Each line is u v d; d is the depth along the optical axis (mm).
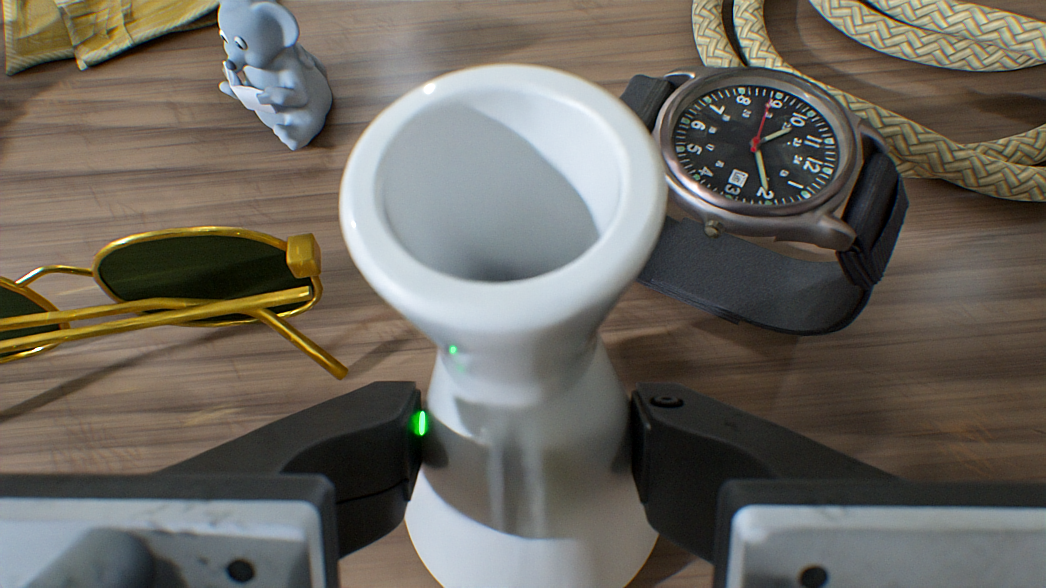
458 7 285
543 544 142
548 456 119
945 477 190
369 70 272
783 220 157
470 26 280
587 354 103
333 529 81
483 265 108
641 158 78
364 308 223
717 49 253
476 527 141
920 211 229
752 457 110
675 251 219
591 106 82
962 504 75
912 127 218
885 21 254
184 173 253
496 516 135
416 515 167
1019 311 211
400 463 130
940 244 223
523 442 114
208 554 72
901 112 249
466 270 105
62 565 65
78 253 239
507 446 115
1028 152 226
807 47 265
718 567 81
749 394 204
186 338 222
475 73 86
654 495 129
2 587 74
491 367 89
